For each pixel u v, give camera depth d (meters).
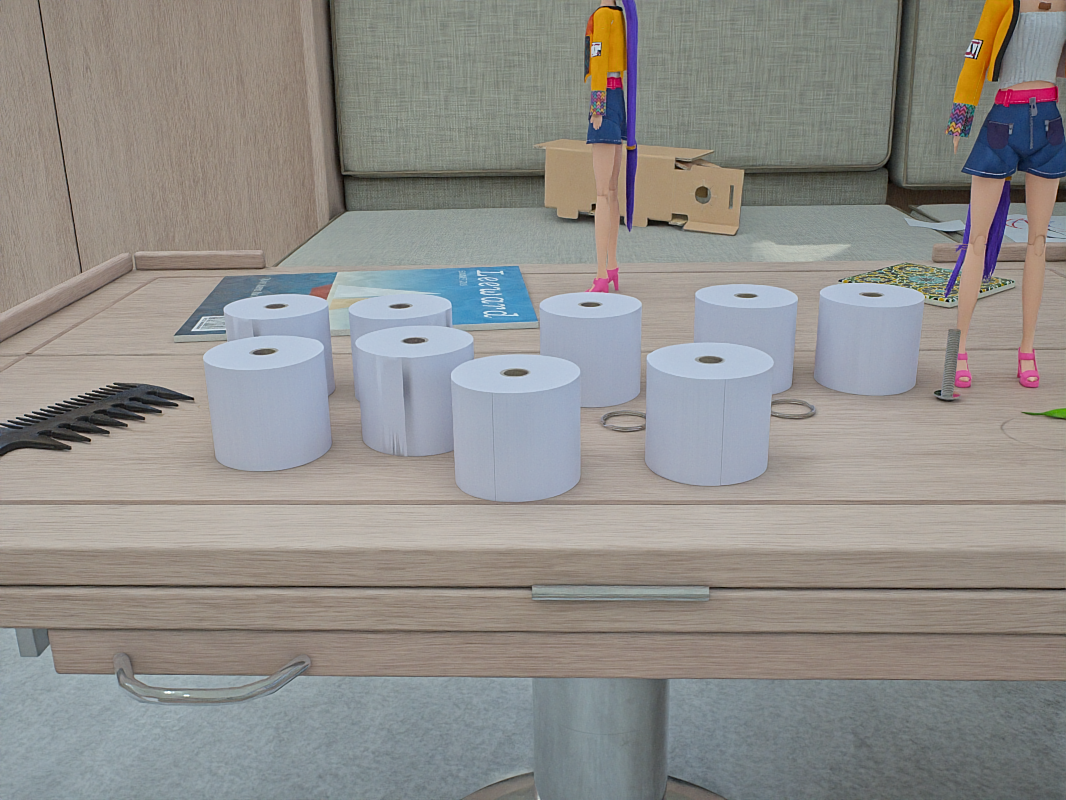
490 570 0.484
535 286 0.967
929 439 0.593
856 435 0.601
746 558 0.477
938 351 0.752
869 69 1.833
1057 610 0.478
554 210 1.854
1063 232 1.547
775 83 1.846
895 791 1.086
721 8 1.814
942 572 0.475
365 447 0.597
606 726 0.810
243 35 2.091
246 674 0.512
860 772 1.115
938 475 0.546
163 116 2.149
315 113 1.818
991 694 1.240
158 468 0.574
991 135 0.631
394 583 0.488
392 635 0.501
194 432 0.625
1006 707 1.216
